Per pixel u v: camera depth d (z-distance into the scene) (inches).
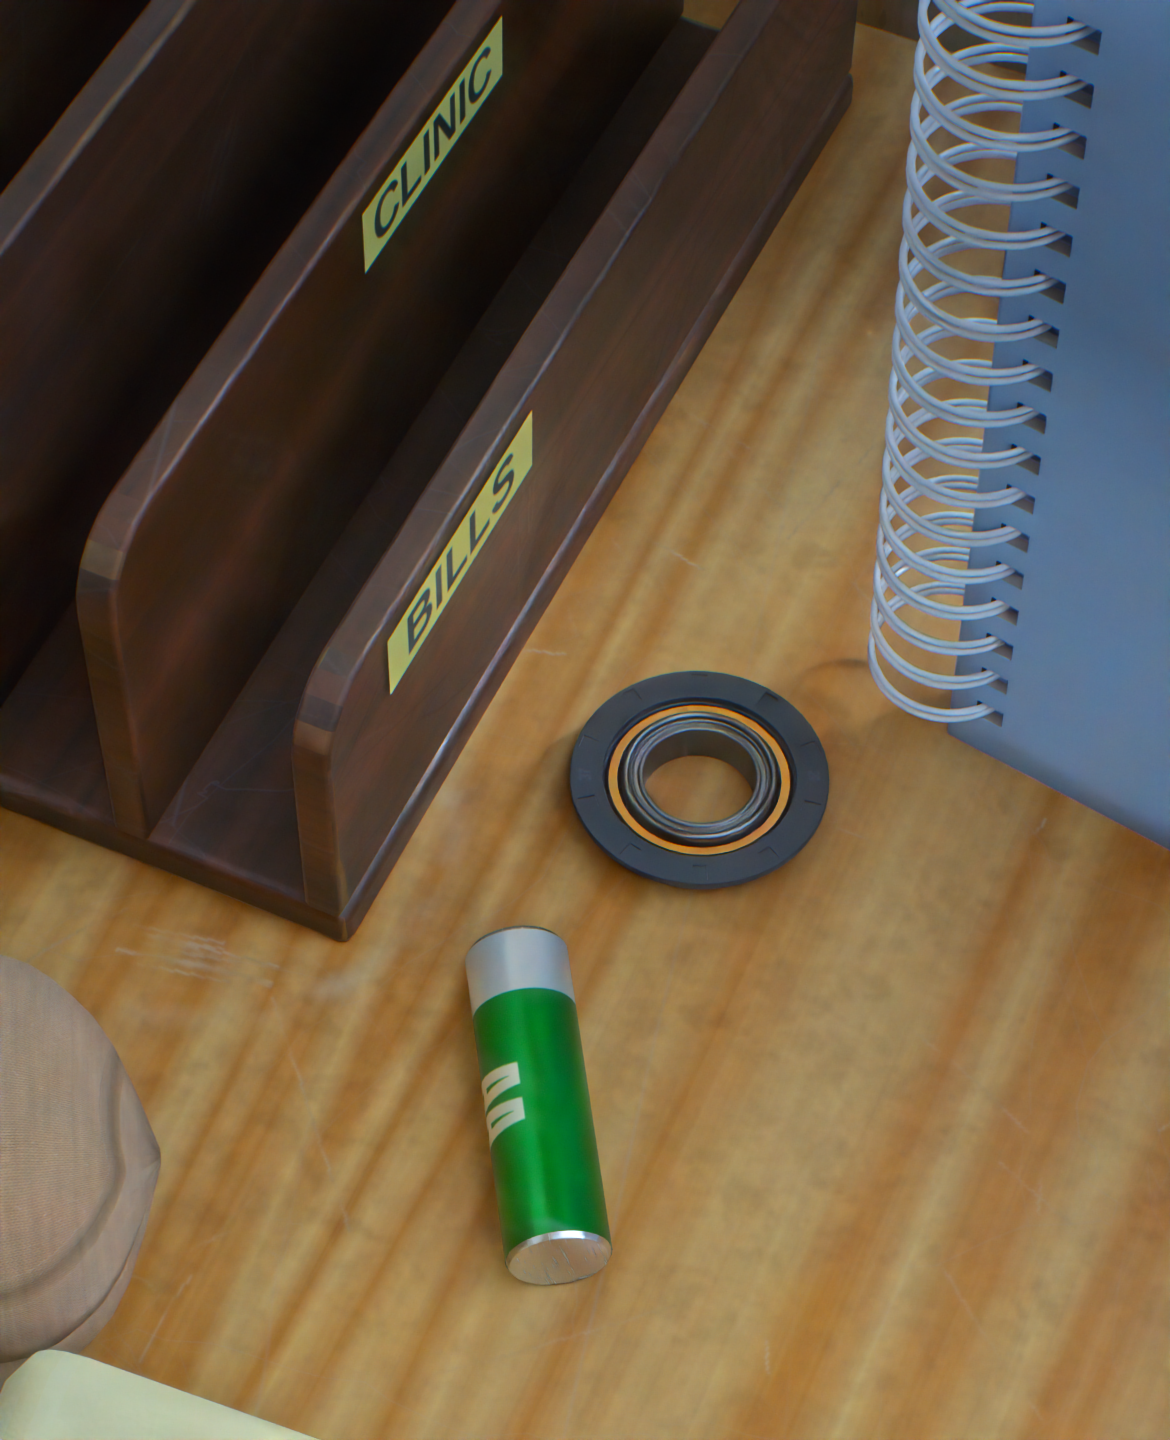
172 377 20.37
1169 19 14.43
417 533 18.36
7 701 20.08
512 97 20.22
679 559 21.01
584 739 20.07
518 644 20.47
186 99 18.88
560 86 20.95
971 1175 19.18
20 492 19.04
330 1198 19.04
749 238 21.80
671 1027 19.56
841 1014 19.62
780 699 20.21
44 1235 17.02
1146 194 15.48
